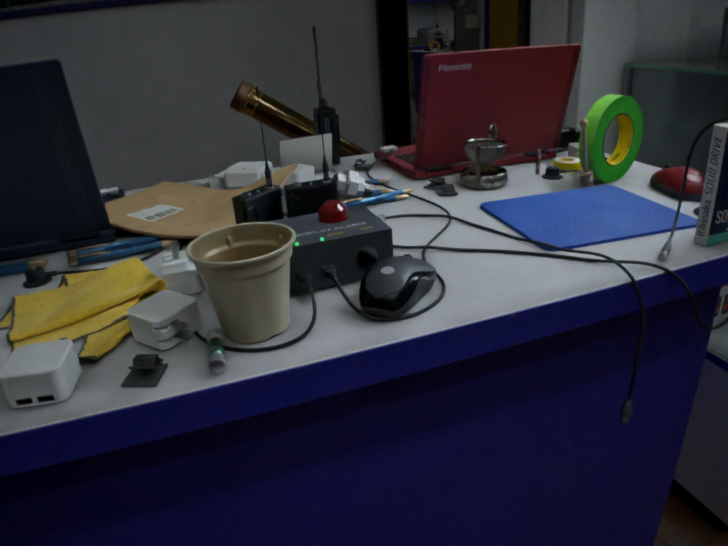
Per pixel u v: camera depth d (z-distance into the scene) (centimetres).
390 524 67.3
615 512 84.6
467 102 85.4
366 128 218.5
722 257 55.9
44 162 63.5
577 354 66.9
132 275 58.7
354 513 64.4
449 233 67.7
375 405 59.1
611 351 68.9
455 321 48.0
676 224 60.1
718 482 106.0
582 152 78.1
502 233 65.6
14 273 65.3
